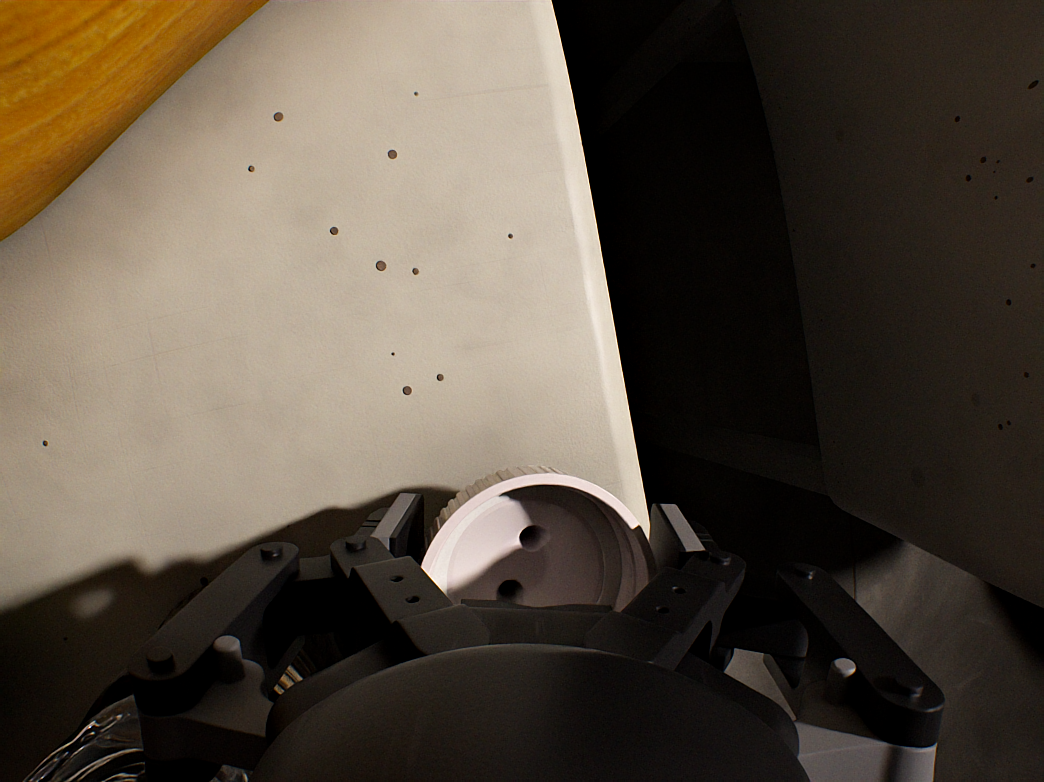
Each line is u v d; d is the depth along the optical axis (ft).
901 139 1.004
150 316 0.616
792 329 3.499
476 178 0.678
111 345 0.607
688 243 3.325
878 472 1.317
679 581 0.391
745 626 0.445
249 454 0.648
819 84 1.193
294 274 0.645
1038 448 0.852
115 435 0.615
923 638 3.948
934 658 4.000
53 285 0.586
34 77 0.464
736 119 3.336
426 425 0.686
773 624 0.437
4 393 0.582
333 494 0.670
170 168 0.607
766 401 3.496
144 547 0.629
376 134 0.652
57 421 0.597
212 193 0.620
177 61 0.558
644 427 2.712
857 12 1.008
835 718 0.305
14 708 0.610
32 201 0.548
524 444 0.712
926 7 0.888
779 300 3.468
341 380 0.663
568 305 0.711
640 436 2.778
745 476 3.502
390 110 0.653
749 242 3.403
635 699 0.177
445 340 0.684
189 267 0.621
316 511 0.667
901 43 0.934
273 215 0.636
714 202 3.341
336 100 0.640
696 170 3.305
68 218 0.584
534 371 0.708
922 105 0.926
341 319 0.659
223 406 0.639
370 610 0.367
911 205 1.035
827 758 0.279
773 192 3.414
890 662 0.315
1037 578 0.900
